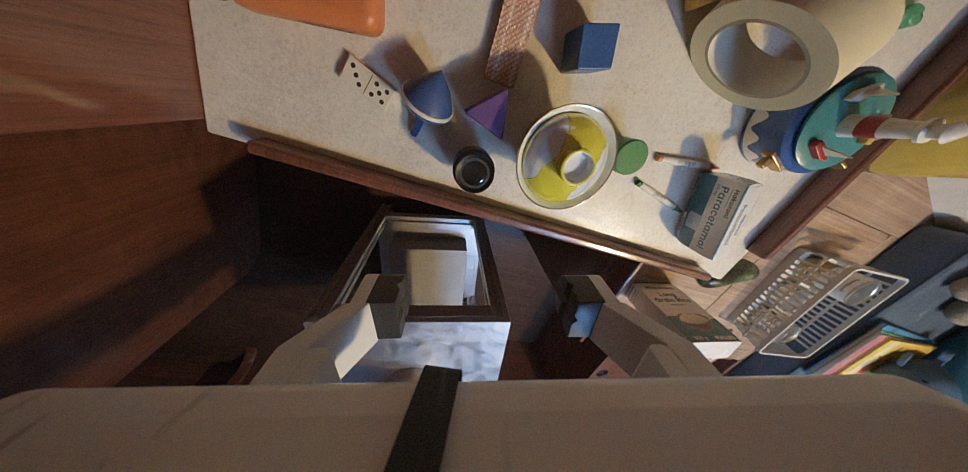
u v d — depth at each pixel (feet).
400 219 3.166
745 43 0.792
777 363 2.702
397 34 0.752
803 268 2.075
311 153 0.868
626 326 0.254
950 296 2.137
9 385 1.496
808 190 1.138
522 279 4.429
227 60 0.746
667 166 1.041
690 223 1.129
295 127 0.847
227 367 4.787
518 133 0.923
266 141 0.826
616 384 0.167
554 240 3.192
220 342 4.504
